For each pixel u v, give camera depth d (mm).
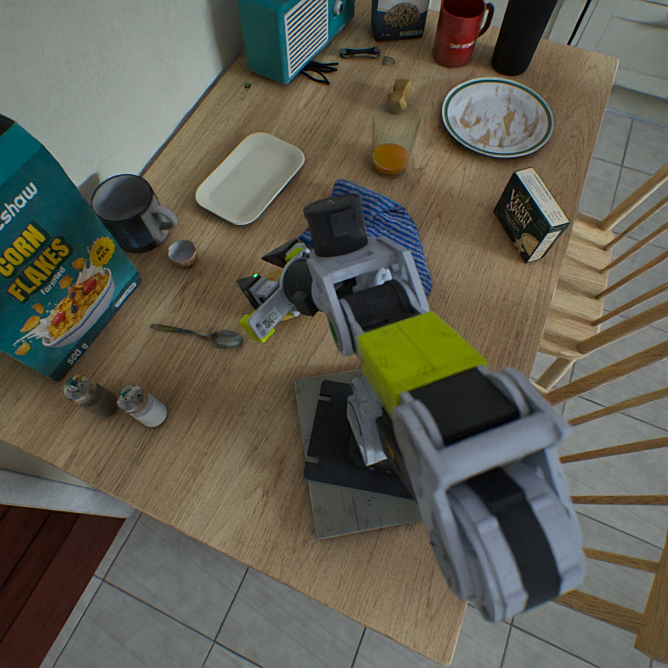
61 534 1242
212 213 754
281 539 551
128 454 593
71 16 576
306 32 832
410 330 345
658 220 1677
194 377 636
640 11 1531
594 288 1034
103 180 726
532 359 647
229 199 757
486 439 243
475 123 831
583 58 912
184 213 754
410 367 307
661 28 1553
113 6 626
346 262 428
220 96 868
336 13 875
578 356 972
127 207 738
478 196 768
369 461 481
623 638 1143
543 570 245
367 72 896
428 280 682
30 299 526
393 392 293
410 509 550
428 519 284
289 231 739
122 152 741
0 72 522
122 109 708
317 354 650
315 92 872
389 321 375
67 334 605
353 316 379
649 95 1794
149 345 656
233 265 712
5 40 514
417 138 823
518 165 796
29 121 576
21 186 458
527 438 242
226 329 667
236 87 878
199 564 1212
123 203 728
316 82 884
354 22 960
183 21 758
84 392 541
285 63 826
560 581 249
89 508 1037
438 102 861
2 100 536
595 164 1789
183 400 623
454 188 775
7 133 430
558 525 251
